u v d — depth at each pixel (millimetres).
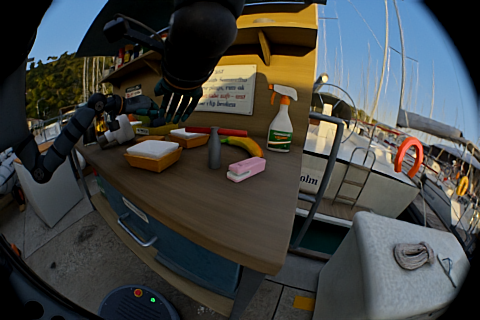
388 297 184
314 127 3849
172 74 130
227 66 597
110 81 899
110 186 333
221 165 368
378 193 1465
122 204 328
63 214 915
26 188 492
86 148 447
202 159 394
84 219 1001
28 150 117
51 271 380
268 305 663
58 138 195
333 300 450
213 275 244
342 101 3681
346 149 2041
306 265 919
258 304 672
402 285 191
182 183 281
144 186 258
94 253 743
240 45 535
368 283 281
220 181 299
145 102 385
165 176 299
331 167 695
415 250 265
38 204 574
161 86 189
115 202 366
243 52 546
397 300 156
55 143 191
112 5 247
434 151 3214
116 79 945
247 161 331
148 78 828
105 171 293
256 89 601
